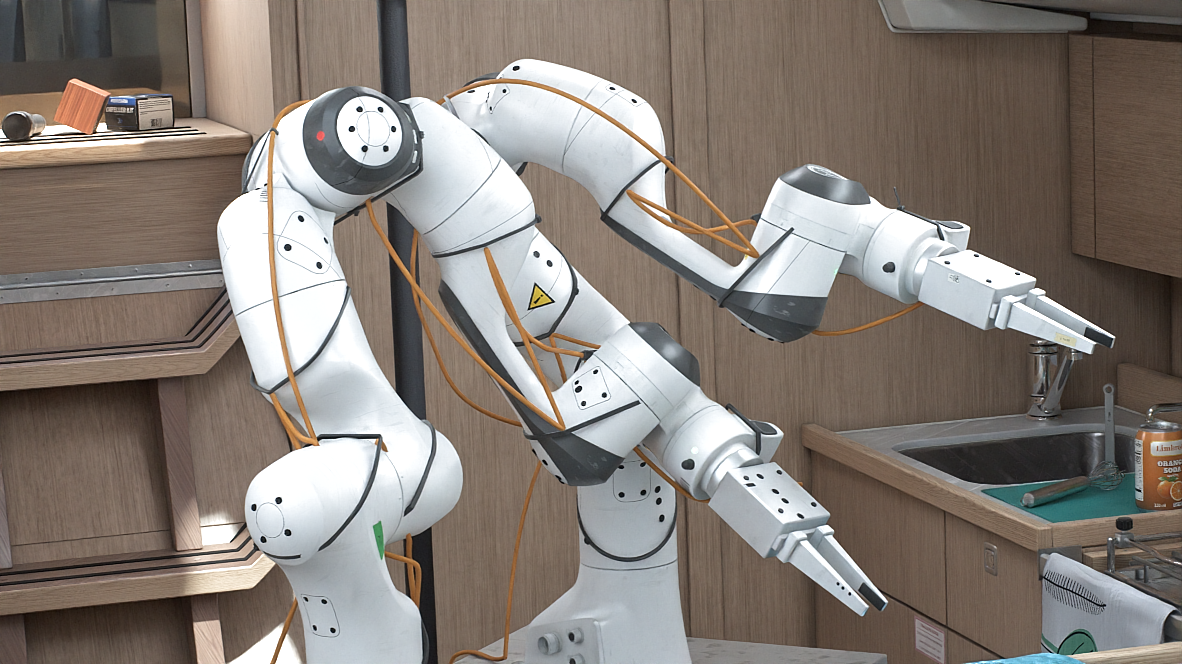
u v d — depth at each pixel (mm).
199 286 4292
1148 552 3575
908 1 4314
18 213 4236
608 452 2899
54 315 4220
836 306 4428
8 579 3943
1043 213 4510
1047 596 3626
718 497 2927
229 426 4202
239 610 4077
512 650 3460
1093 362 4569
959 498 3882
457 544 4300
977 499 3842
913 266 3027
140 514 4109
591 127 3039
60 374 4047
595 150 3041
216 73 4562
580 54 4258
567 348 3260
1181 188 4177
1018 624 3771
